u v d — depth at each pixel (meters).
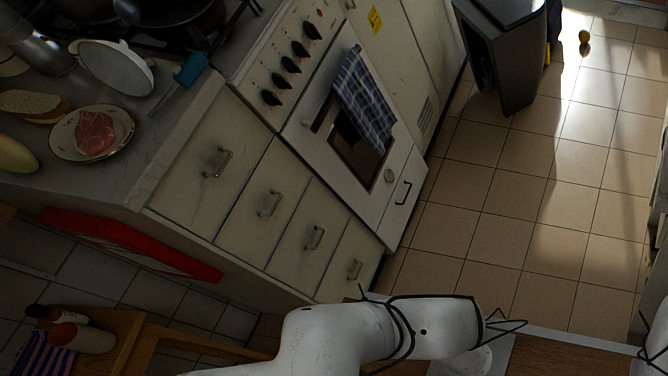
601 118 2.033
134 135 0.786
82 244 1.038
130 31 0.870
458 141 1.938
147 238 0.914
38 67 0.797
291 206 1.126
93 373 0.931
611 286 1.742
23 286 0.949
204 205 0.895
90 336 0.900
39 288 0.976
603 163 1.945
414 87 1.595
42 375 0.909
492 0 1.636
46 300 0.992
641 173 1.940
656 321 0.501
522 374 0.850
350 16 1.201
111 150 0.754
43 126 0.773
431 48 1.659
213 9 0.853
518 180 1.887
